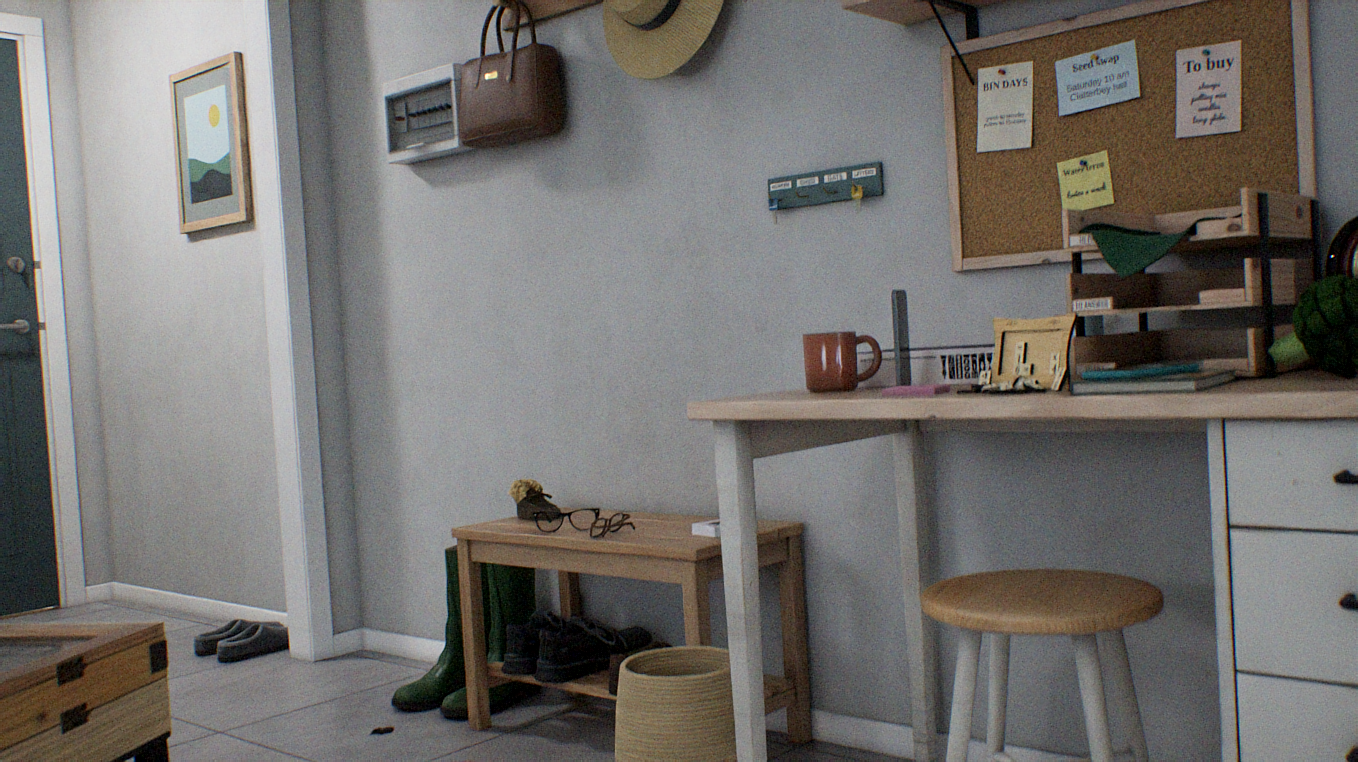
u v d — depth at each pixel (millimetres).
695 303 2775
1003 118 2255
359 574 3690
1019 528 2300
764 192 2632
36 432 4567
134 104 4411
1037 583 1839
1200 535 2086
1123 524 2171
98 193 4636
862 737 2544
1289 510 1421
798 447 2102
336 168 3637
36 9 4601
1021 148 2238
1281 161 1957
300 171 3577
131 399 4569
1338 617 1395
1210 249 2047
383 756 2684
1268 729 1451
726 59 2675
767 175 2624
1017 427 2221
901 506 2365
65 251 4657
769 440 2044
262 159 3567
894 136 2419
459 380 3331
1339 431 1382
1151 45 2077
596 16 2917
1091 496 2206
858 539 2533
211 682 3400
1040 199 2221
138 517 4592
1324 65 1919
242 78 3933
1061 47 2178
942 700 2429
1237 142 1998
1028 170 2232
